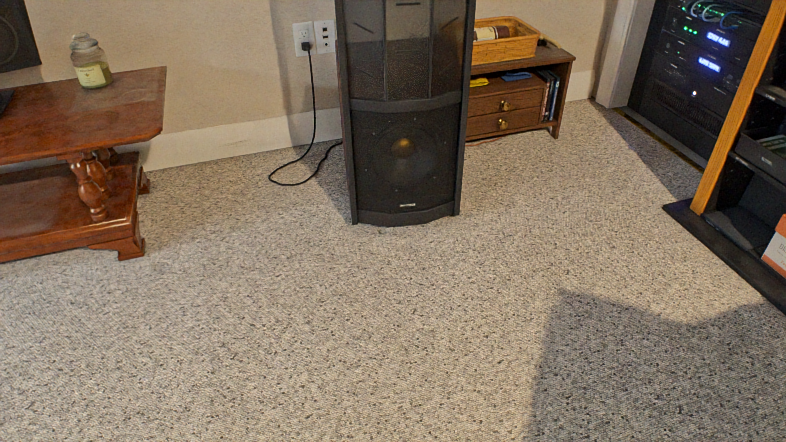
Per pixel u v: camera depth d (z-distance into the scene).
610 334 1.276
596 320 1.311
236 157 1.939
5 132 1.308
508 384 1.170
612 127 2.091
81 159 1.323
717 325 1.292
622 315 1.323
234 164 1.901
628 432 1.074
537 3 1.971
